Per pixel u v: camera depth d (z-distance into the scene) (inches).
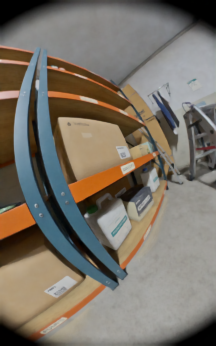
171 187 32.23
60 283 3.57
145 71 31.37
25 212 3.72
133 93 41.91
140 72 34.52
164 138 42.97
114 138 15.55
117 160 14.43
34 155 18.31
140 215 17.21
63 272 4.70
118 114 18.82
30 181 4.54
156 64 21.58
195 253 4.72
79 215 6.54
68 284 4.00
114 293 4.34
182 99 27.69
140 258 10.19
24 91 3.64
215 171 17.18
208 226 6.67
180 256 6.14
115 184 26.76
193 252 5.12
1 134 5.73
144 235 12.41
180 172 41.49
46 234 4.25
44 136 5.71
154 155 24.85
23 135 4.33
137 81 42.25
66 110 11.13
